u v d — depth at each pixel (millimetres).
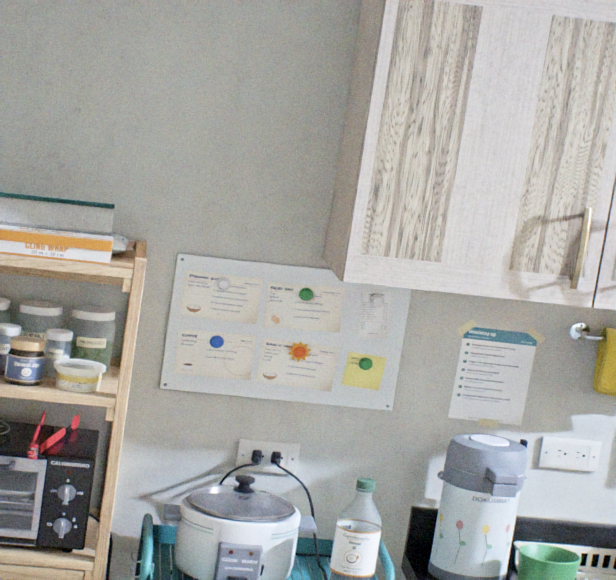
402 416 3264
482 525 3109
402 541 3311
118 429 2913
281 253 3184
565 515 3330
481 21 2816
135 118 3114
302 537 3264
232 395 3218
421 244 2878
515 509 3147
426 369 3250
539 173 2873
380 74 2818
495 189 2871
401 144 2843
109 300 3173
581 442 3297
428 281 2891
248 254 3179
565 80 2847
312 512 3199
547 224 2890
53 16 3067
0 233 2843
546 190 2879
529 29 2826
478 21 2816
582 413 3294
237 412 3234
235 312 3187
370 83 2840
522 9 2818
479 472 3091
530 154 2865
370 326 3214
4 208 2965
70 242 2854
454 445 3132
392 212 2863
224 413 3232
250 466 3248
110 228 2980
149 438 3229
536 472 3308
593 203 2890
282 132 3142
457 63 2826
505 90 2841
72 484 2954
